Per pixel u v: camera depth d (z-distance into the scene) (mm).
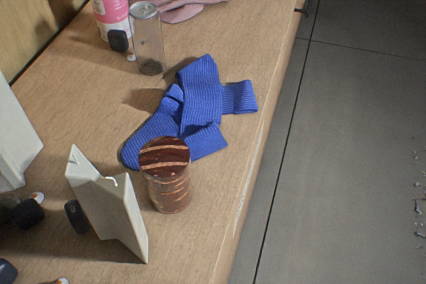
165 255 597
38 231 625
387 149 1870
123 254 599
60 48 927
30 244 611
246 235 1592
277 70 1047
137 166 699
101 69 877
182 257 595
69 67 883
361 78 2195
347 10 2631
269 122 1333
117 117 783
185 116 762
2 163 619
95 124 771
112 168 703
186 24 986
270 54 907
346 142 1900
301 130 1952
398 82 2171
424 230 1599
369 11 2621
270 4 1042
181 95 771
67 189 675
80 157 482
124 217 479
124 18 903
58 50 922
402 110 2034
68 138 749
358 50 2356
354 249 1550
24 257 597
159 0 1011
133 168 696
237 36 952
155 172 556
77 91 832
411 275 1481
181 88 823
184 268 584
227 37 950
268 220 1647
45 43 954
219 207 650
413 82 2170
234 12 1019
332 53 2339
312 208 1669
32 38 905
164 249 604
